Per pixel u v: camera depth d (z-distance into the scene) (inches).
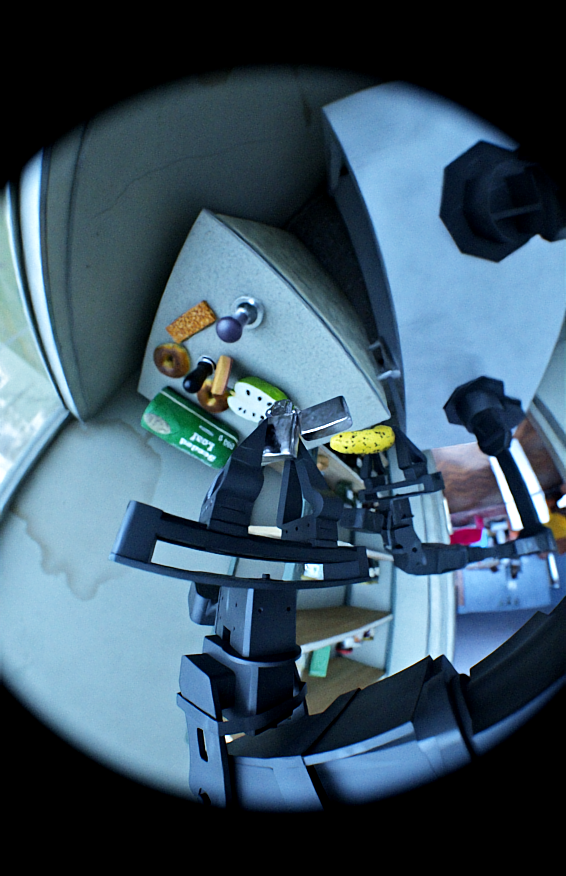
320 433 5.10
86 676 6.55
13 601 5.49
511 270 6.93
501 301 9.02
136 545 2.12
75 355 9.23
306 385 15.79
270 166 8.48
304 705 1.97
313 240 26.61
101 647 9.21
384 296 26.07
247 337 13.15
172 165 4.03
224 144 4.42
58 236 3.01
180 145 3.21
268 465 33.73
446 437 23.25
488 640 60.58
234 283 10.04
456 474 76.20
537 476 61.11
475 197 4.14
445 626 23.17
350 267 29.29
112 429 18.44
